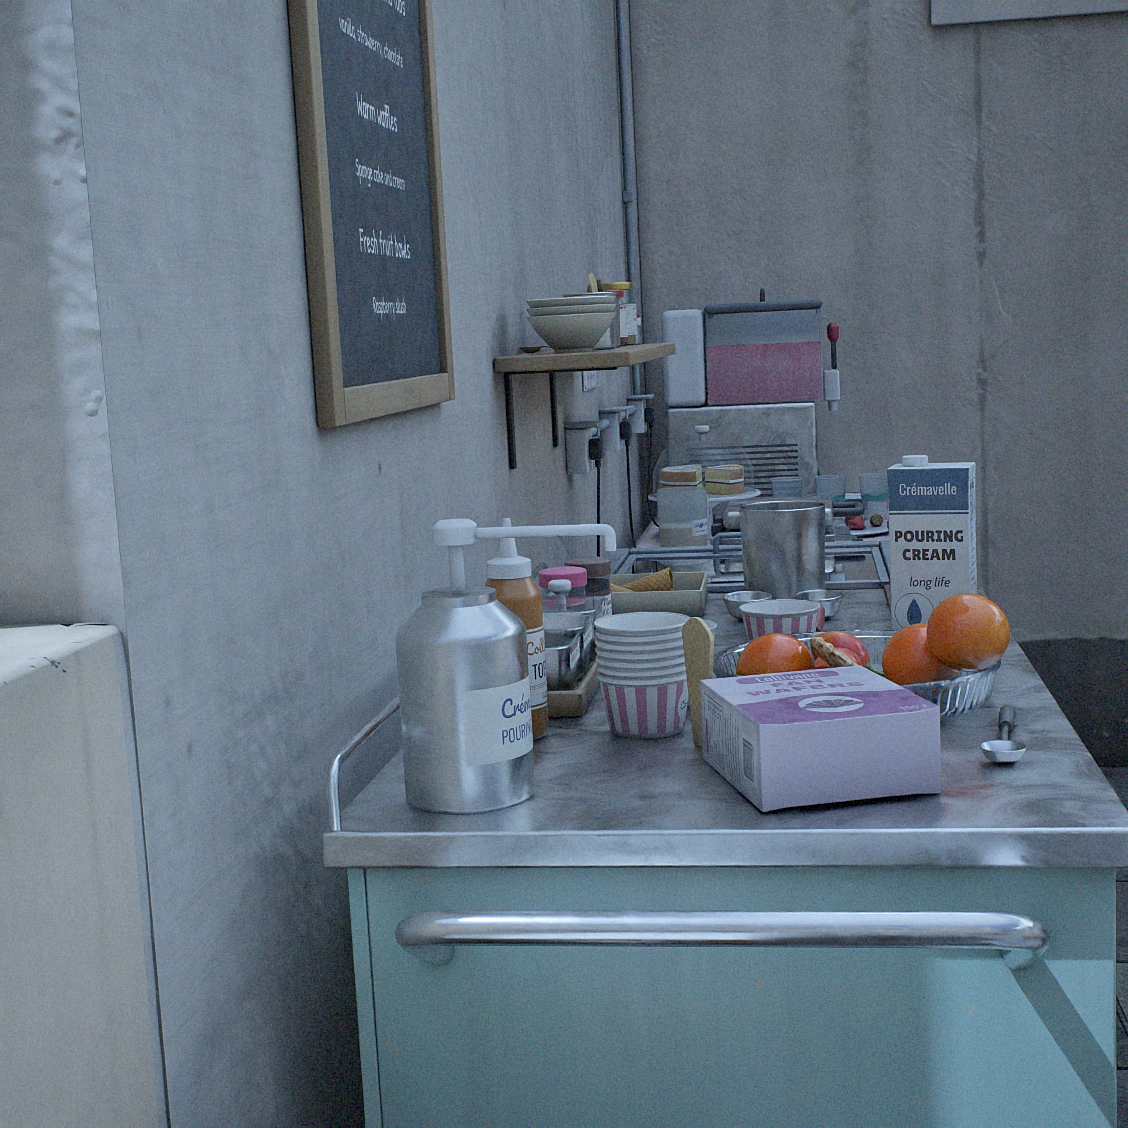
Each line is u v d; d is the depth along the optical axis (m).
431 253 1.957
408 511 1.850
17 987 0.923
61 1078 0.973
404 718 1.314
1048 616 4.539
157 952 1.116
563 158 3.148
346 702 1.583
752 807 1.278
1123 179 4.348
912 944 1.107
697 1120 1.275
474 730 1.286
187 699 1.183
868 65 4.398
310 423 1.495
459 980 1.286
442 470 2.028
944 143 4.399
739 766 1.306
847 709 1.284
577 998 1.274
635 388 4.226
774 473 4.256
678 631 1.498
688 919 1.130
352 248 1.614
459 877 1.274
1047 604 4.535
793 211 4.480
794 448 4.240
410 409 1.798
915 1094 1.247
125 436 1.089
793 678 1.404
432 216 1.965
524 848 1.247
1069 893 1.208
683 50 4.460
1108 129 4.335
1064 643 4.544
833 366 4.290
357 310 1.625
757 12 4.419
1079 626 4.531
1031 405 4.464
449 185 2.118
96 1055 1.021
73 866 0.997
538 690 1.516
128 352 1.098
